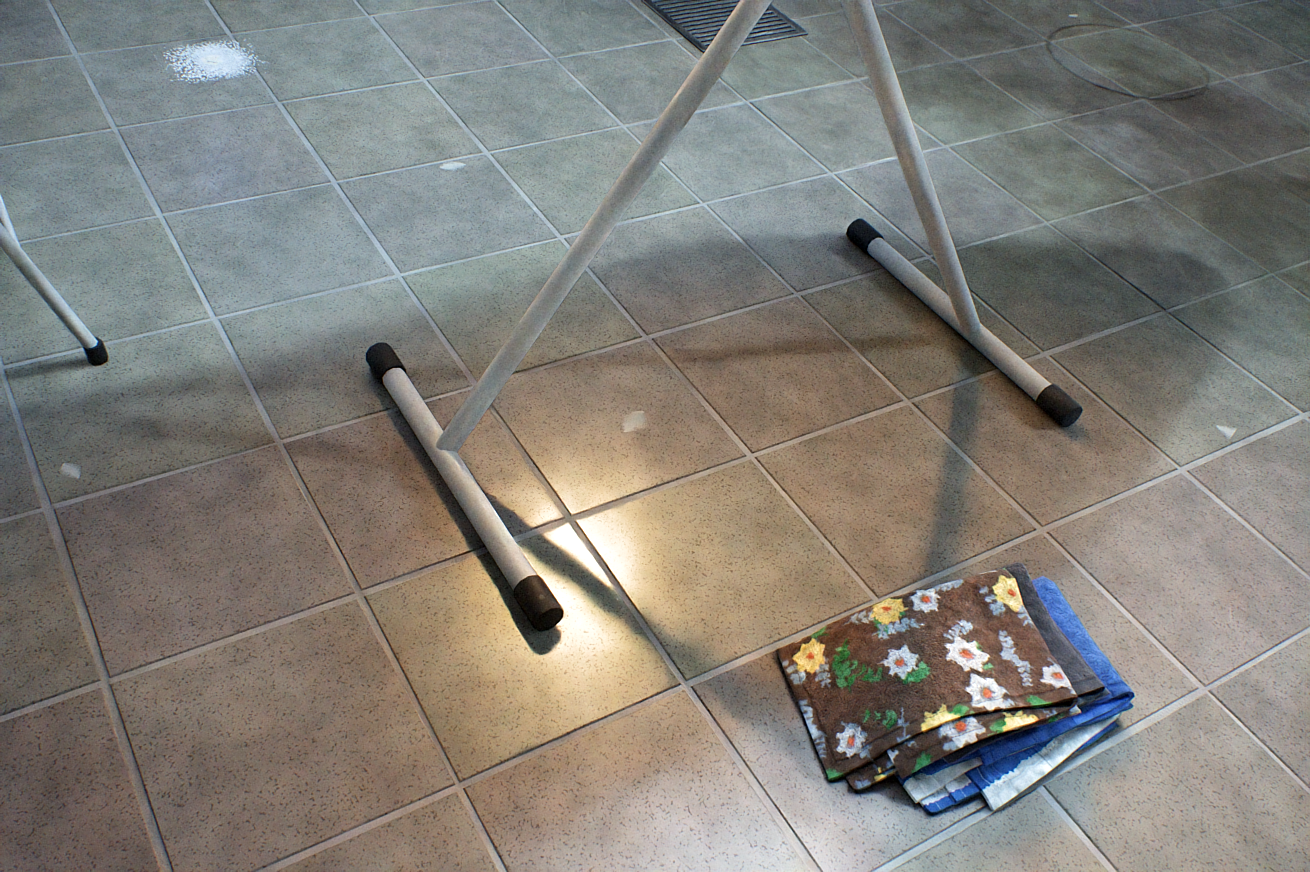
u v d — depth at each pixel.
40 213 1.385
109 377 1.204
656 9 1.949
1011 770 0.974
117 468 1.119
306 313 1.310
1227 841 0.965
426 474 1.157
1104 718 1.008
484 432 1.207
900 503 1.200
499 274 1.399
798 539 1.150
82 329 1.183
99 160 1.474
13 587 1.011
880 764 0.956
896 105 1.073
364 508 1.117
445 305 1.347
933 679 0.970
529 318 1.102
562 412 1.241
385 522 1.107
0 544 1.042
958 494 1.219
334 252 1.394
